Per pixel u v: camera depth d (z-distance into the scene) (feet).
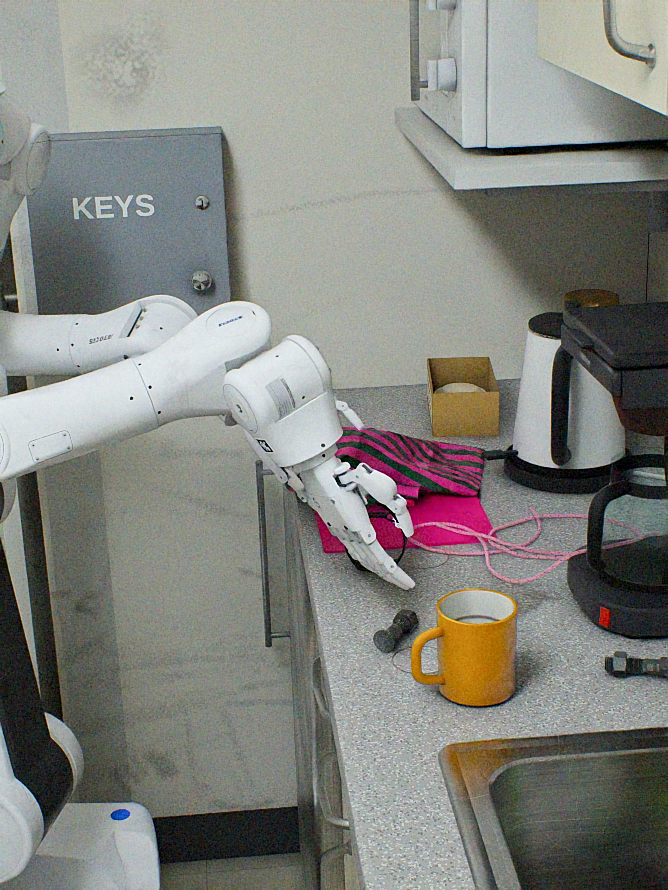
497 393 7.286
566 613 5.541
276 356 5.061
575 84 5.968
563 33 5.161
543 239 7.975
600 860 4.733
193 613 8.542
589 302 7.602
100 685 8.643
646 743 4.673
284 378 5.016
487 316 8.094
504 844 4.202
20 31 7.356
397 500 5.073
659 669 5.031
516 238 7.959
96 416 5.041
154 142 7.308
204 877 8.953
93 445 5.098
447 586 5.787
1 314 6.455
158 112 7.556
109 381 5.074
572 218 7.950
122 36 7.412
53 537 8.298
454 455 7.009
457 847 4.208
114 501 8.260
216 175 7.392
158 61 7.470
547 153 6.129
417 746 4.711
